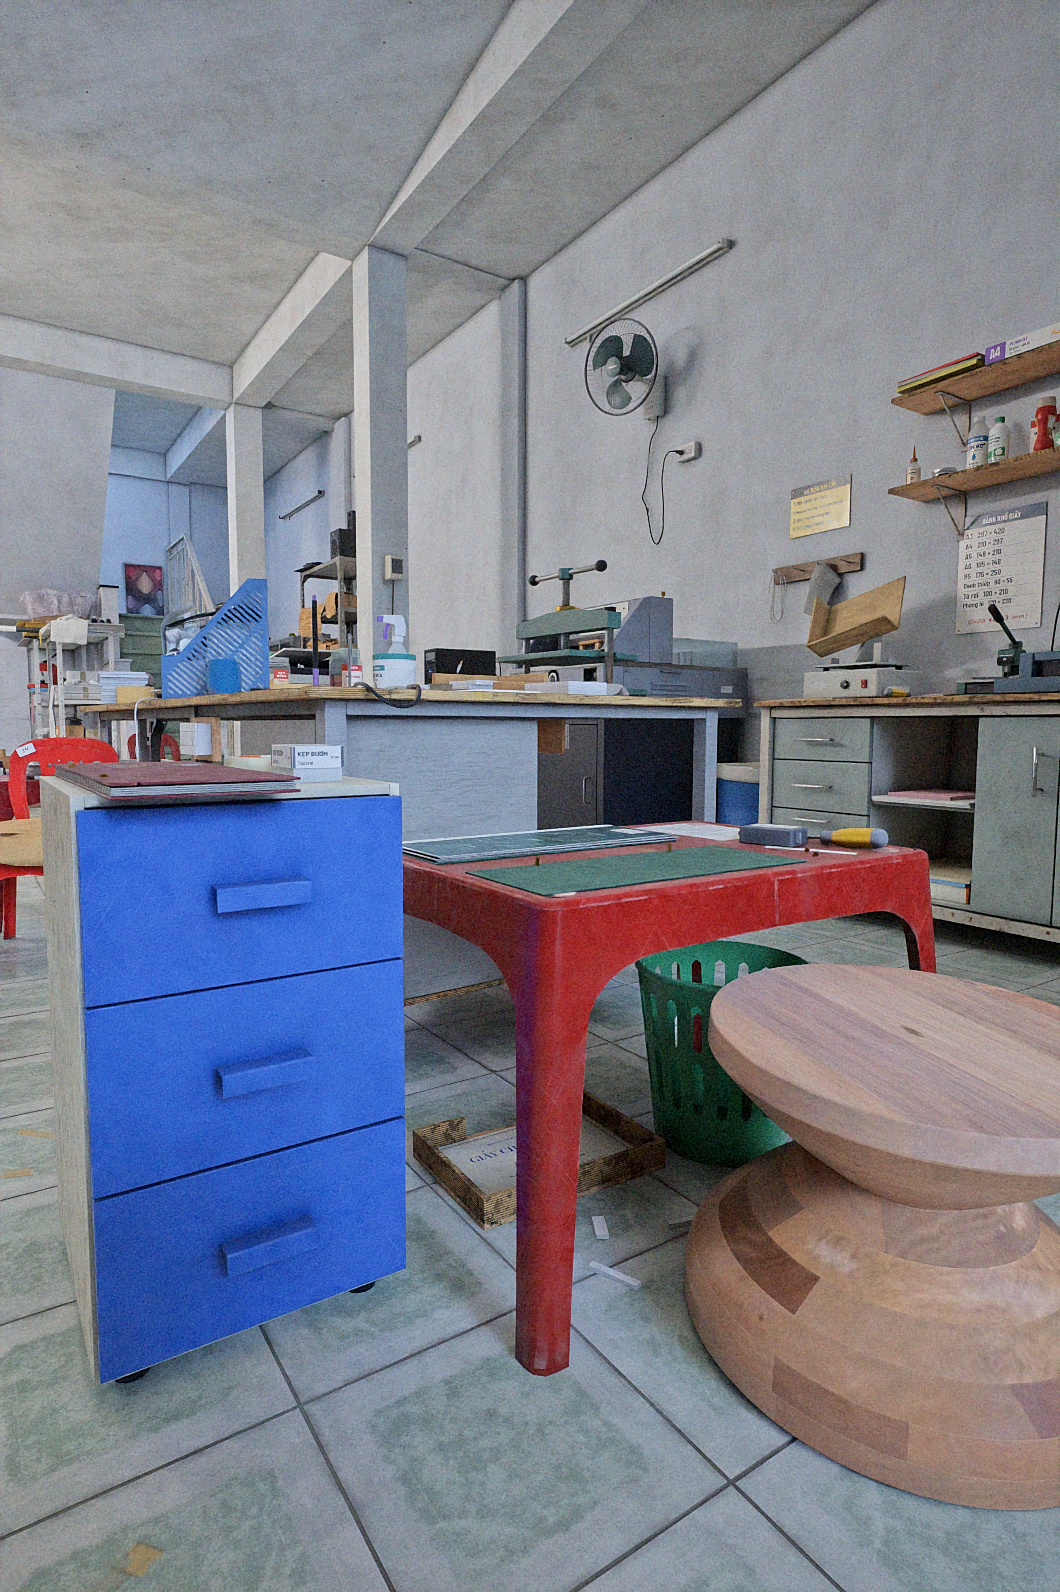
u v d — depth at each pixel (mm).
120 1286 840
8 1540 718
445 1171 1256
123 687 2701
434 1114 1507
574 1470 787
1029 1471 741
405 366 5144
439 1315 993
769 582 3871
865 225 3395
